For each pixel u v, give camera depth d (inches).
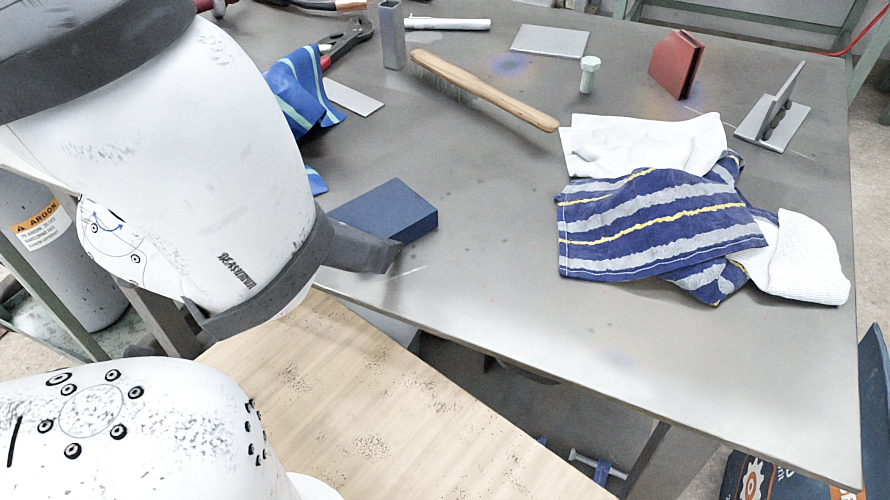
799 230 21.77
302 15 37.07
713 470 49.35
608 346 18.53
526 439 18.23
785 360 18.05
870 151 81.33
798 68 26.43
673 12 100.91
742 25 97.44
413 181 24.73
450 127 27.61
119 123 6.92
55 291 48.75
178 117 7.10
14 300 56.47
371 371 20.11
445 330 19.11
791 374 17.69
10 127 7.38
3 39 6.47
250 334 21.33
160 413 7.06
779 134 26.42
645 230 19.86
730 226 19.88
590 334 18.89
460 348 46.85
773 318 19.22
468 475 17.45
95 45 6.39
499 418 18.76
